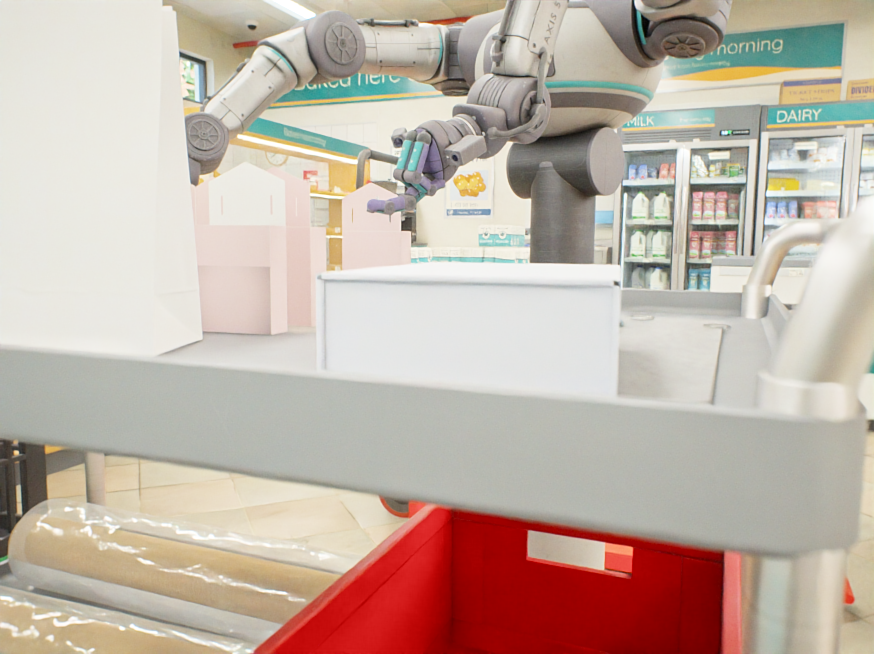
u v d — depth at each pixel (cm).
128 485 275.5
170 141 44.7
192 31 752.0
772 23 631.8
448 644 74.5
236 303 51.4
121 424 27.9
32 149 41.5
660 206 611.6
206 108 86.6
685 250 599.1
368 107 784.9
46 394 29.3
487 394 22.1
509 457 22.1
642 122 605.0
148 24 41.4
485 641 73.6
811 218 576.6
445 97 750.8
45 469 113.3
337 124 800.7
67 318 41.5
